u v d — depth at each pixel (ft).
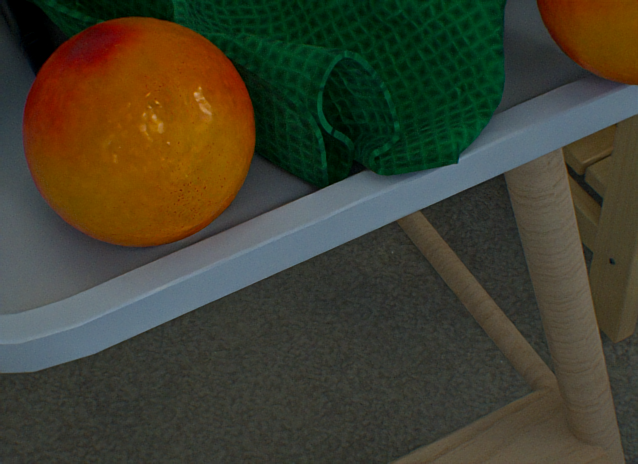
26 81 2.179
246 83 1.999
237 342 4.725
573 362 3.455
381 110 2.016
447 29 2.066
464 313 4.790
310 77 1.946
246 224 1.964
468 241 4.951
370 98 2.017
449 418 4.572
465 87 2.065
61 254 2.004
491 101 2.043
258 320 4.772
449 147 1.998
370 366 4.676
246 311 4.792
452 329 4.755
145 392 4.621
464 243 4.947
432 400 4.608
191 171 1.866
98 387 4.631
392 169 1.991
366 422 4.563
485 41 2.046
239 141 1.907
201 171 1.873
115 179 1.852
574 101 2.087
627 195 4.355
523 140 2.075
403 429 4.550
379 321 4.771
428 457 3.618
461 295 3.979
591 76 2.113
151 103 1.846
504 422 3.674
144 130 1.842
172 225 1.901
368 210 2.011
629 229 4.414
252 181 2.075
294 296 4.825
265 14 2.225
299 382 4.643
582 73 2.191
